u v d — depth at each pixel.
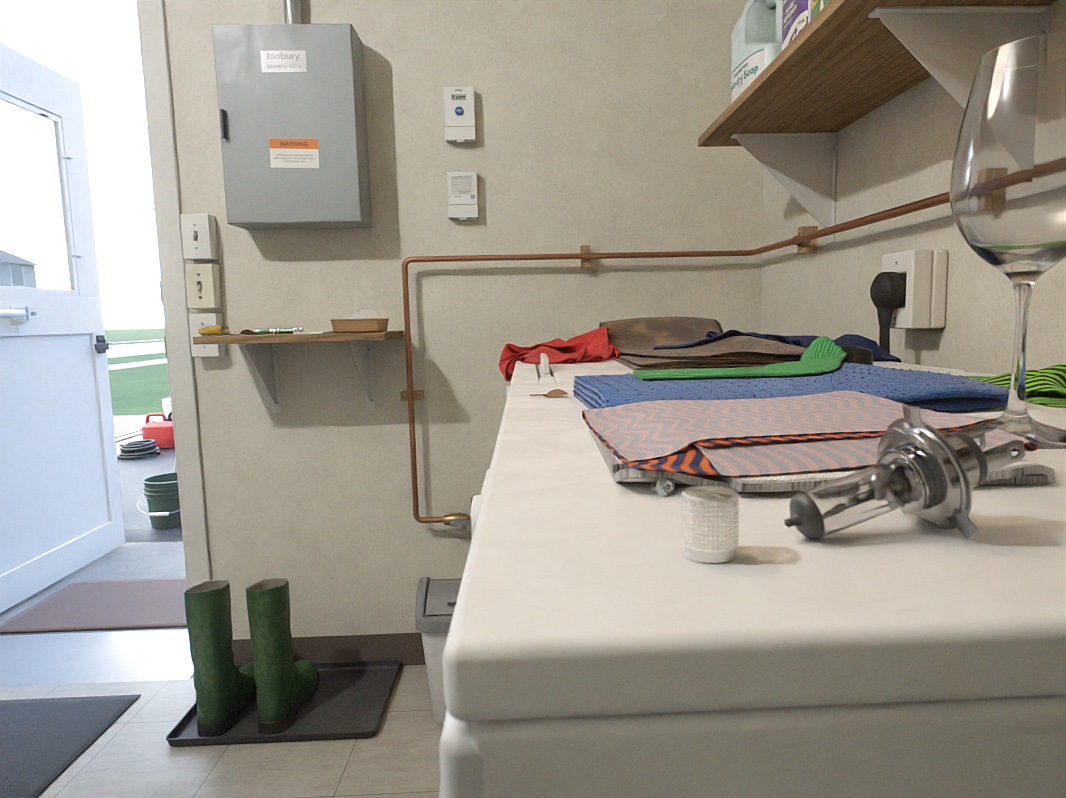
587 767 0.173
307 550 1.927
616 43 1.806
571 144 1.831
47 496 2.626
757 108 1.235
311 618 1.950
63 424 2.727
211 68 1.774
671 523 0.263
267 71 1.664
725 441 0.327
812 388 0.536
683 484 0.322
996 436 0.327
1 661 2.031
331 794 1.444
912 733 0.175
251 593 1.600
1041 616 0.178
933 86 1.081
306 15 1.769
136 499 3.919
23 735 1.667
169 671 1.952
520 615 0.185
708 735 0.173
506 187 1.837
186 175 1.801
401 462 1.909
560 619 0.182
